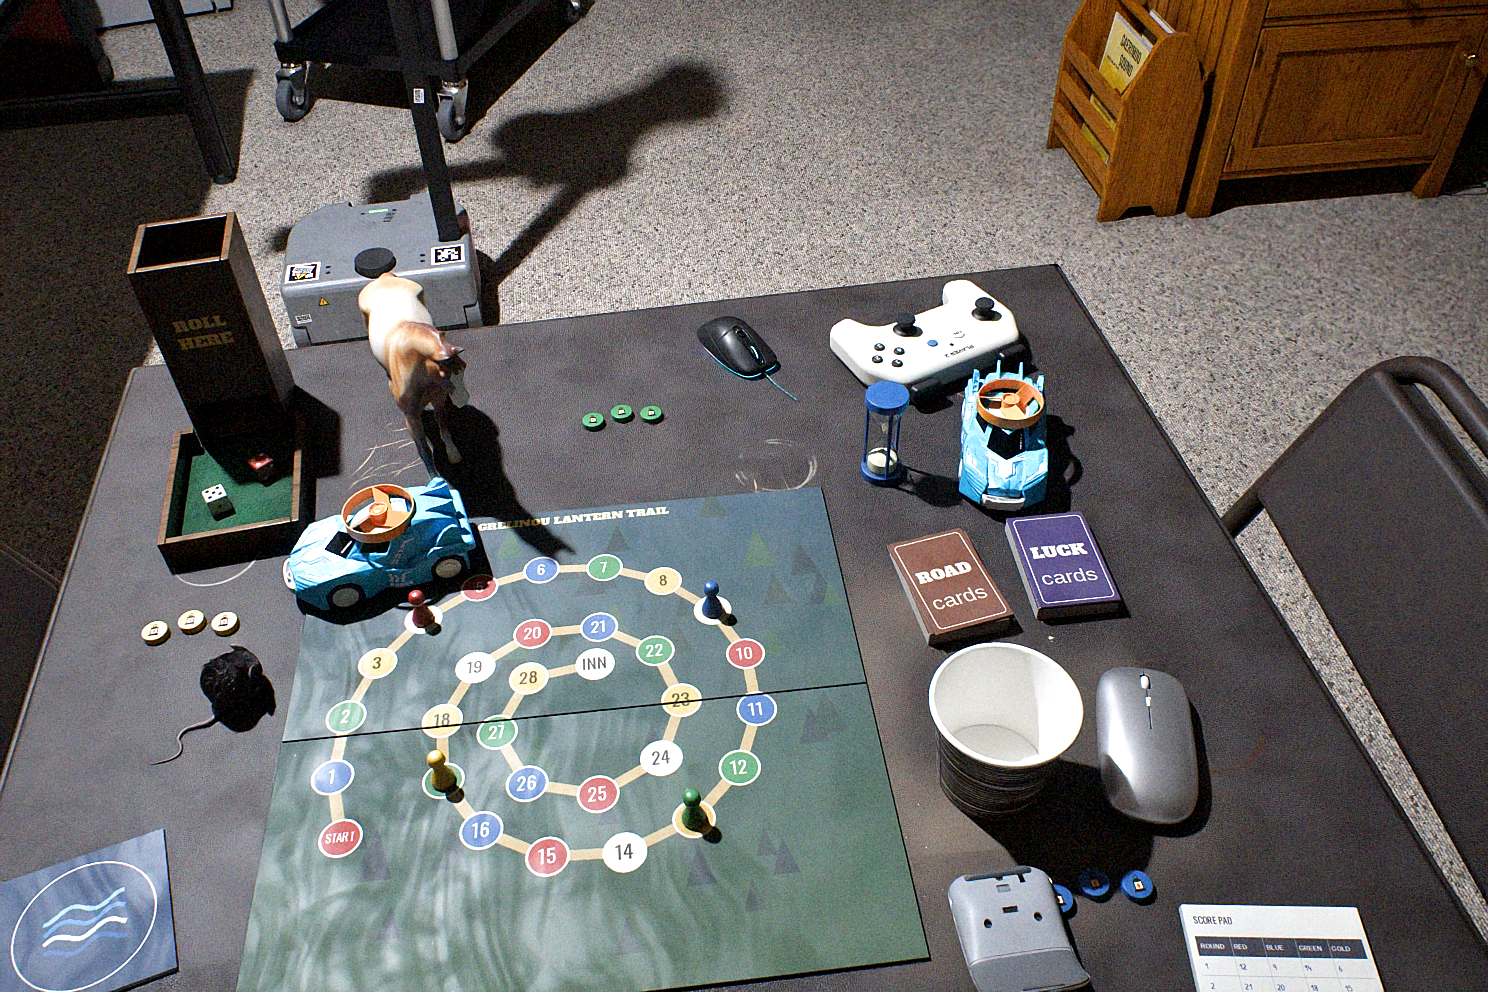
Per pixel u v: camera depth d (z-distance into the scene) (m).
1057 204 2.587
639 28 3.292
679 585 0.853
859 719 0.768
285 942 0.665
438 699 0.785
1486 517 0.820
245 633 0.831
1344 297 2.325
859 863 0.696
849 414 0.989
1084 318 1.081
